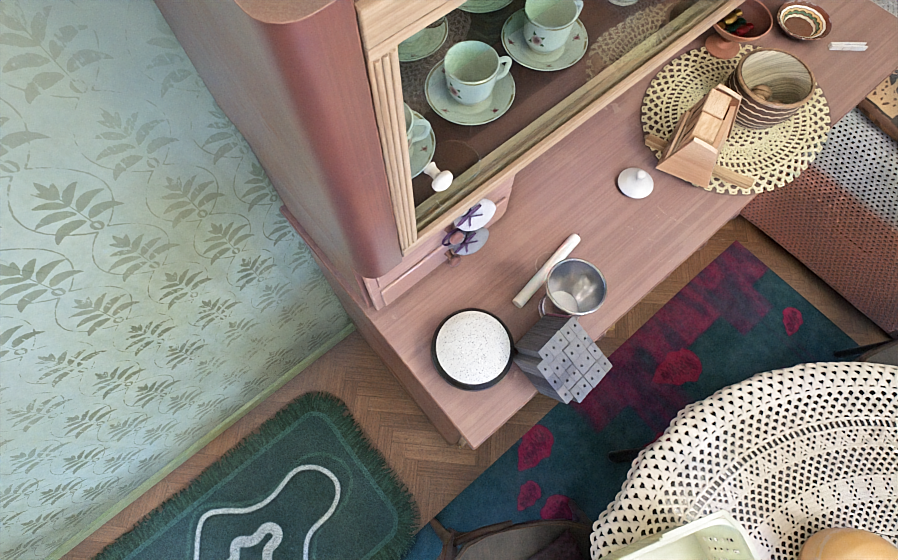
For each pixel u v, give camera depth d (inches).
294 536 59.96
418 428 64.62
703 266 72.51
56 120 22.24
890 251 58.12
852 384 36.51
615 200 35.84
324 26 10.06
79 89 21.91
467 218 27.59
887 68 40.02
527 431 64.40
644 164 36.92
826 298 70.62
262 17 9.64
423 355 31.87
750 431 35.71
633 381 66.38
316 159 13.91
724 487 34.39
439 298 33.25
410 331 32.45
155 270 33.88
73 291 30.39
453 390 31.07
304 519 60.62
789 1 41.35
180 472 62.89
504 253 34.40
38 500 46.70
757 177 36.23
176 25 19.15
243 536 60.00
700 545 33.01
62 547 58.19
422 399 45.97
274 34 9.85
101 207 27.23
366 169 14.99
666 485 34.15
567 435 63.96
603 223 35.18
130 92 23.54
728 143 37.48
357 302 33.19
